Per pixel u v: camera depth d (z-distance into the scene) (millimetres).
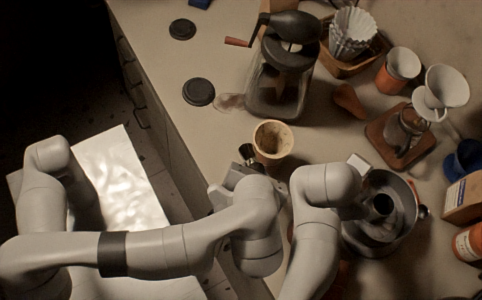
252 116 1134
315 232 544
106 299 1046
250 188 641
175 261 504
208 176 1050
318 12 1320
